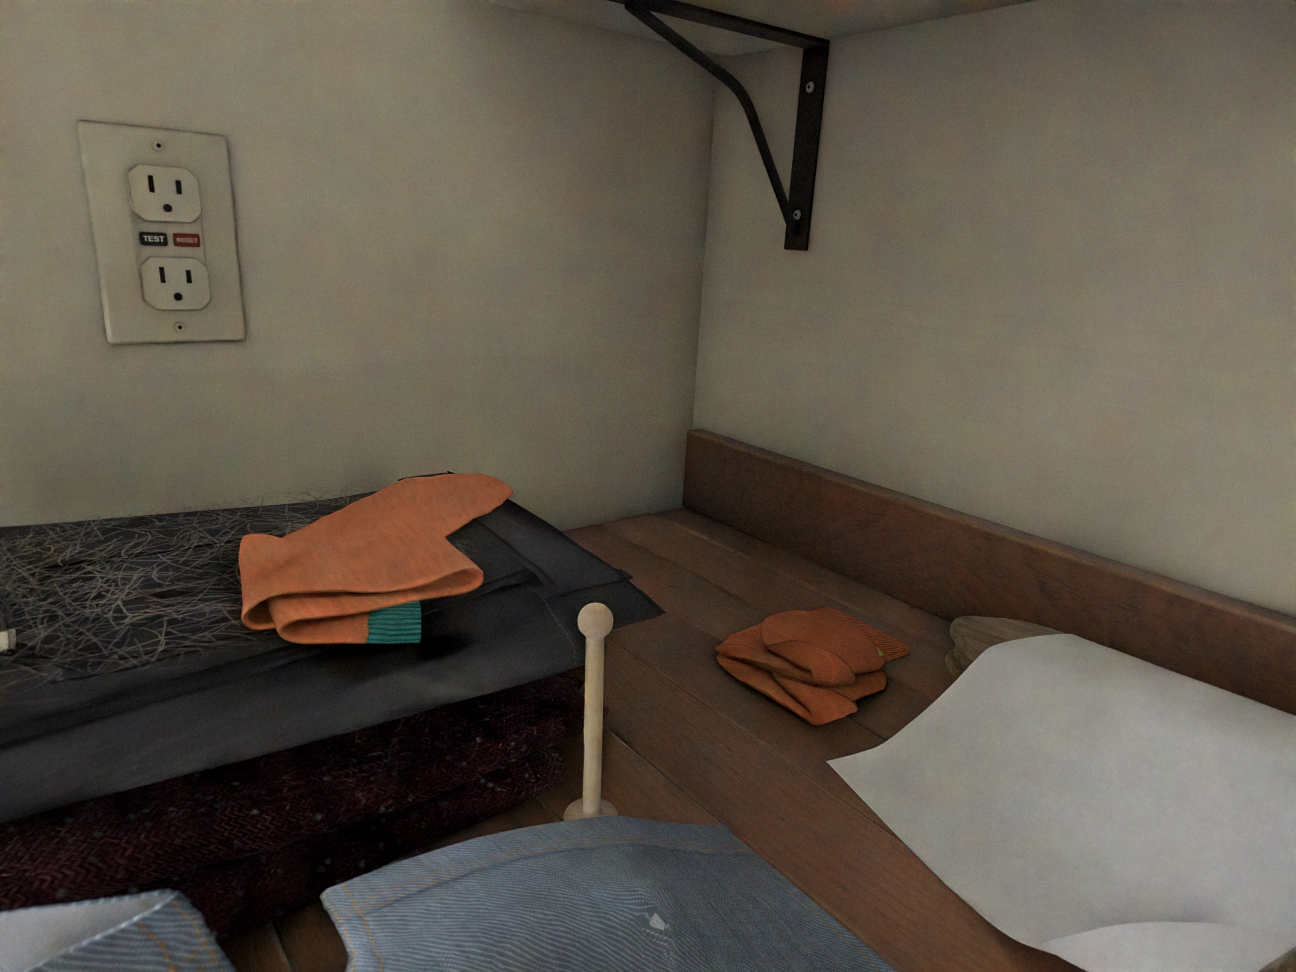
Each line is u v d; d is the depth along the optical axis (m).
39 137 0.433
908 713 0.442
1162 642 0.448
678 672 0.470
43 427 0.464
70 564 0.373
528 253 0.614
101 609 0.336
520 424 0.647
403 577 0.337
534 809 0.355
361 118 0.522
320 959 0.280
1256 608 0.422
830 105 0.592
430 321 0.582
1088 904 0.321
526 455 0.657
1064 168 0.474
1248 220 0.411
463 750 0.338
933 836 0.350
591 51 0.603
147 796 0.276
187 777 0.289
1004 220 0.505
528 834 0.285
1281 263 0.404
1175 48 0.426
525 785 0.351
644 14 0.500
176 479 0.511
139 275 0.467
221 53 0.470
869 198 0.577
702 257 0.714
